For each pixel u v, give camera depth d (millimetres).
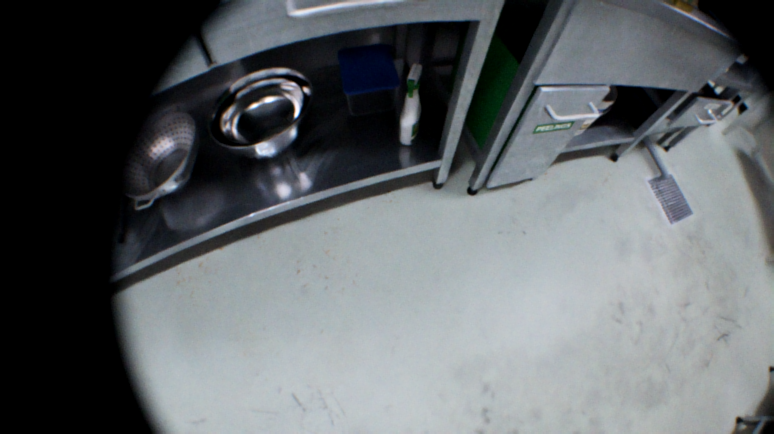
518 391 949
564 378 994
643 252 1245
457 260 1045
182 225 682
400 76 1007
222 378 754
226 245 882
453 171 1154
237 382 765
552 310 1063
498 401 926
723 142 1849
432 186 1114
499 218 1131
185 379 714
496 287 1045
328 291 921
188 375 722
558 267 1121
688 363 1127
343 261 961
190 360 739
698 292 1262
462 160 1179
